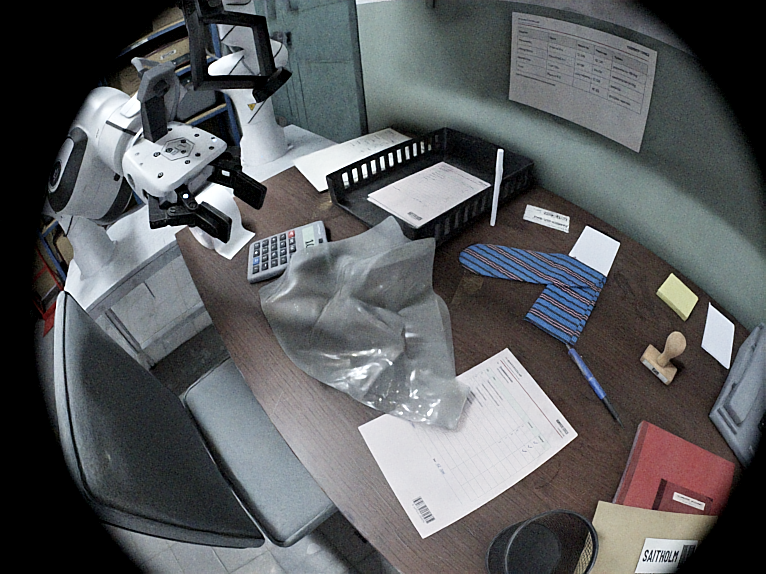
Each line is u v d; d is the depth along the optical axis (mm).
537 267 529
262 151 934
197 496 387
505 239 583
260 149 928
